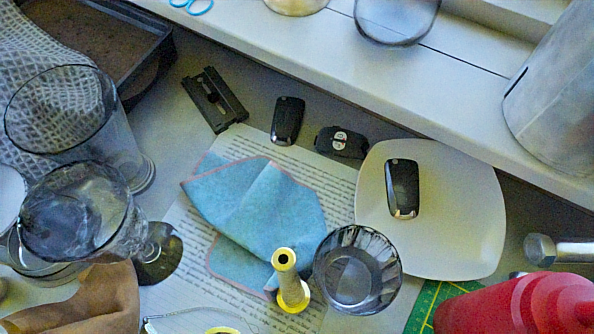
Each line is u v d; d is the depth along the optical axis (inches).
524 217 15.87
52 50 18.49
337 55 14.91
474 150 13.35
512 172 13.22
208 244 15.56
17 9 19.71
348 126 18.13
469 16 15.56
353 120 18.29
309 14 15.93
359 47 15.09
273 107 18.73
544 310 7.92
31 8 20.21
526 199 16.24
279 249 7.98
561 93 10.65
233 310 14.35
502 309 8.91
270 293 13.74
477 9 15.13
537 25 14.36
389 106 13.90
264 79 19.57
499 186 15.83
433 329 13.82
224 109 18.41
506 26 15.06
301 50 15.07
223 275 14.87
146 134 18.13
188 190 15.98
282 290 10.74
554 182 12.50
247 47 15.74
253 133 18.03
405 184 15.67
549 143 11.84
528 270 14.86
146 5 17.37
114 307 13.54
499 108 13.60
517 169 12.95
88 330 11.60
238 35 15.54
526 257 14.97
